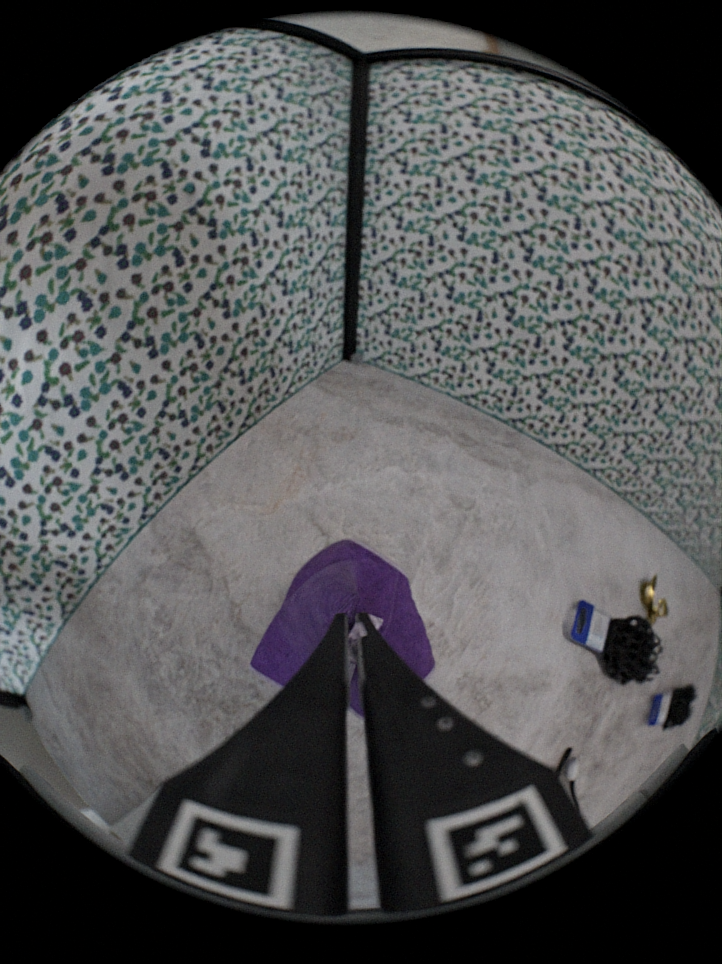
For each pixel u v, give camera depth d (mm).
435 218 226
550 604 207
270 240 211
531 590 220
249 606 213
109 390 158
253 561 241
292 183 172
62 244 53
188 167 86
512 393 345
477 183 159
